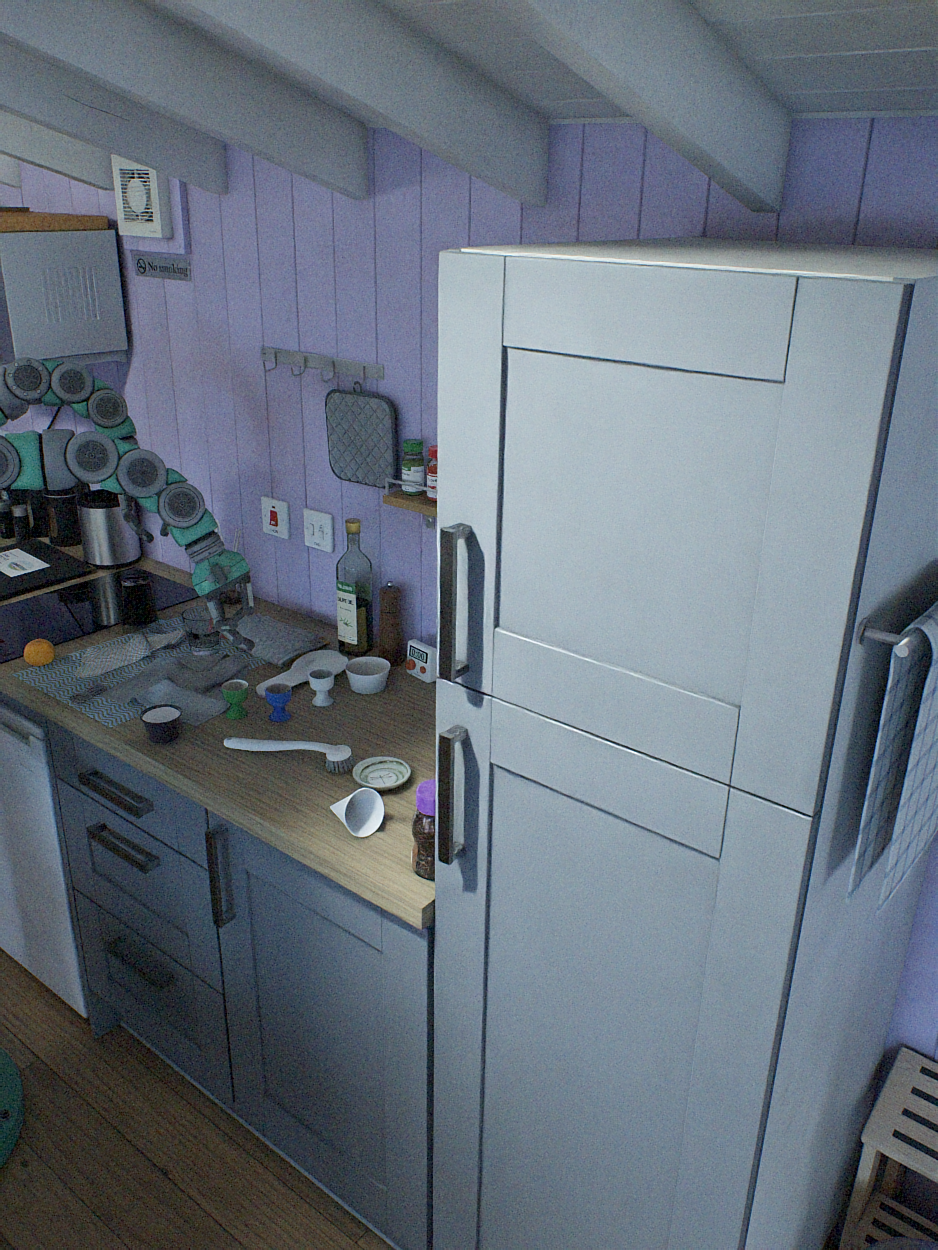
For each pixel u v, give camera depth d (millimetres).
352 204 1946
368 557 2203
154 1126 2164
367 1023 1658
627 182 1589
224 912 1806
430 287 1888
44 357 2331
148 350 2476
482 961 1420
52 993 2511
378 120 1403
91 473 1571
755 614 1004
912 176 1341
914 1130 1614
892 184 1359
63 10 1405
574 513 1112
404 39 1363
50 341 2332
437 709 1328
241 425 2339
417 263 1890
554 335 1054
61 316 2336
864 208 1389
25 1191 2020
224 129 1645
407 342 1960
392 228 1903
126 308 2482
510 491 1158
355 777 1703
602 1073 1344
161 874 1938
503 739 1269
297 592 2389
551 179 1670
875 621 1016
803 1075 1299
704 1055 1214
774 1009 1130
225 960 1879
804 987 1180
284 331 2162
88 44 1443
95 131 1894
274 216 2083
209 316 2299
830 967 1260
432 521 2051
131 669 2113
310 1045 1791
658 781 1138
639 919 1225
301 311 2114
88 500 2621
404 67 1376
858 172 1380
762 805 1063
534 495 1139
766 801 1060
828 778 1030
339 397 2076
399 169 1854
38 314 2294
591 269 1006
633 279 981
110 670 2099
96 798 2015
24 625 2301
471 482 1181
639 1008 1268
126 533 2639
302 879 1642
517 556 1179
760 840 1077
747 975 1139
